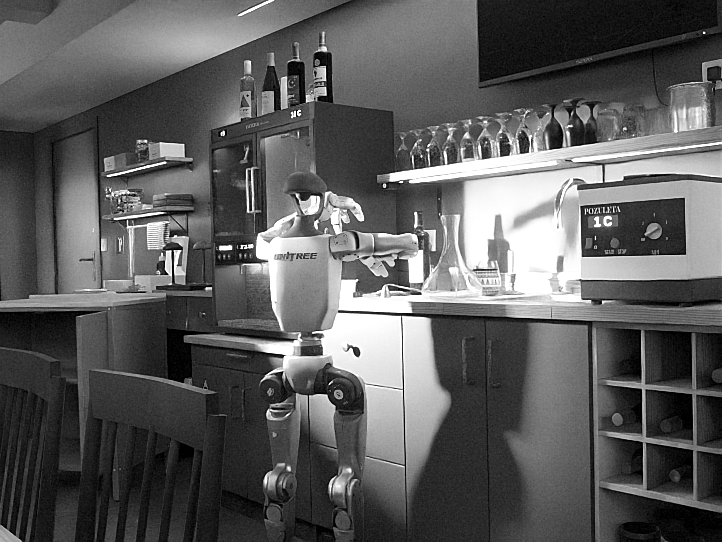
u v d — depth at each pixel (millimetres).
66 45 4132
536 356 2150
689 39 2306
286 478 2501
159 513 3431
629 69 2534
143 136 5147
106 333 3599
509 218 2917
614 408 2081
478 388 2309
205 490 1026
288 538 2530
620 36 2473
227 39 4122
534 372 2157
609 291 1994
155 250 5055
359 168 3148
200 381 3530
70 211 6135
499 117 2940
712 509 1806
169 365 4414
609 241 1988
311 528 3021
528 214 2852
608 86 2593
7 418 1691
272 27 3935
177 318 4183
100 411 1292
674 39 2339
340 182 3087
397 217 3366
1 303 3739
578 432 2055
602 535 2044
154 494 3723
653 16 2387
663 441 1896
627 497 2119
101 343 3523
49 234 6488
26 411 1590
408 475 2539
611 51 2499
